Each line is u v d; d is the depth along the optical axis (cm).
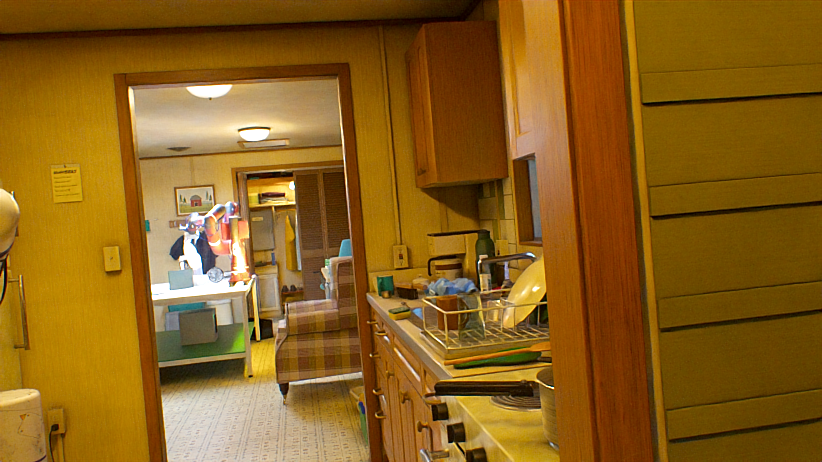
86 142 334.9
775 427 73.4
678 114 71.3
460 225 365.4
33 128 331.0
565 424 77.4
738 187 72.1
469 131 307.3
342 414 462.8
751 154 72.7
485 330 199.6
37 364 332.3
